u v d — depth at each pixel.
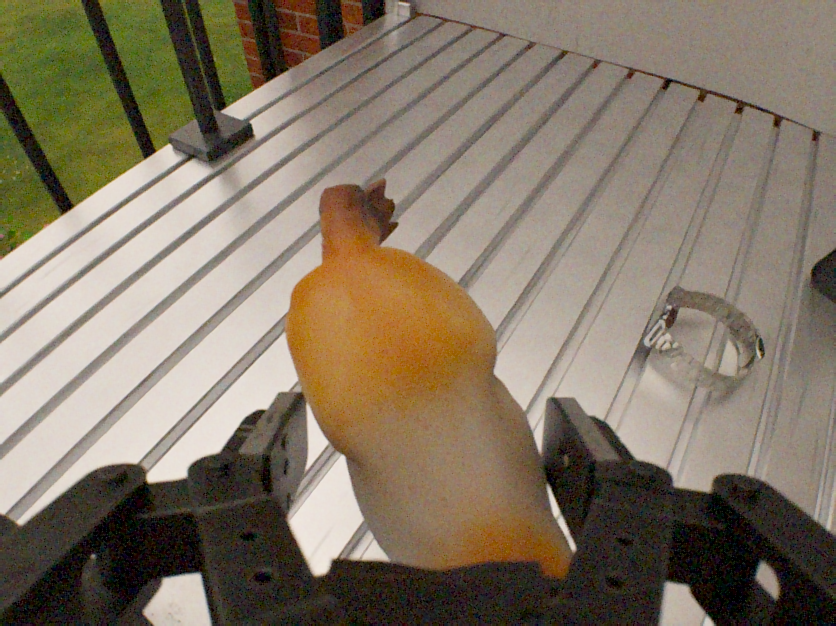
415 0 0.699
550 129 0.513
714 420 0.310
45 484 0.292
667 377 0.330
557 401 0.134
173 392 0.326
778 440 0.300
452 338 0.121
